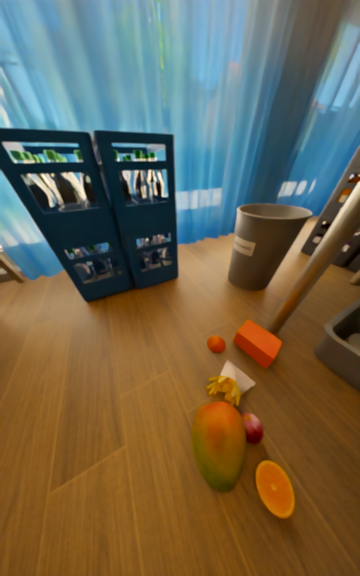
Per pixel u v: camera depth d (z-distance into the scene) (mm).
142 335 657
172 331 669
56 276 1056
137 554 282
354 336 579
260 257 715
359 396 463
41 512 319
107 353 596
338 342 452
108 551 285
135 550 285
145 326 694
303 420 423
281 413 436
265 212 833
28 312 786
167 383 506
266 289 879
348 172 876
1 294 912
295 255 1202
